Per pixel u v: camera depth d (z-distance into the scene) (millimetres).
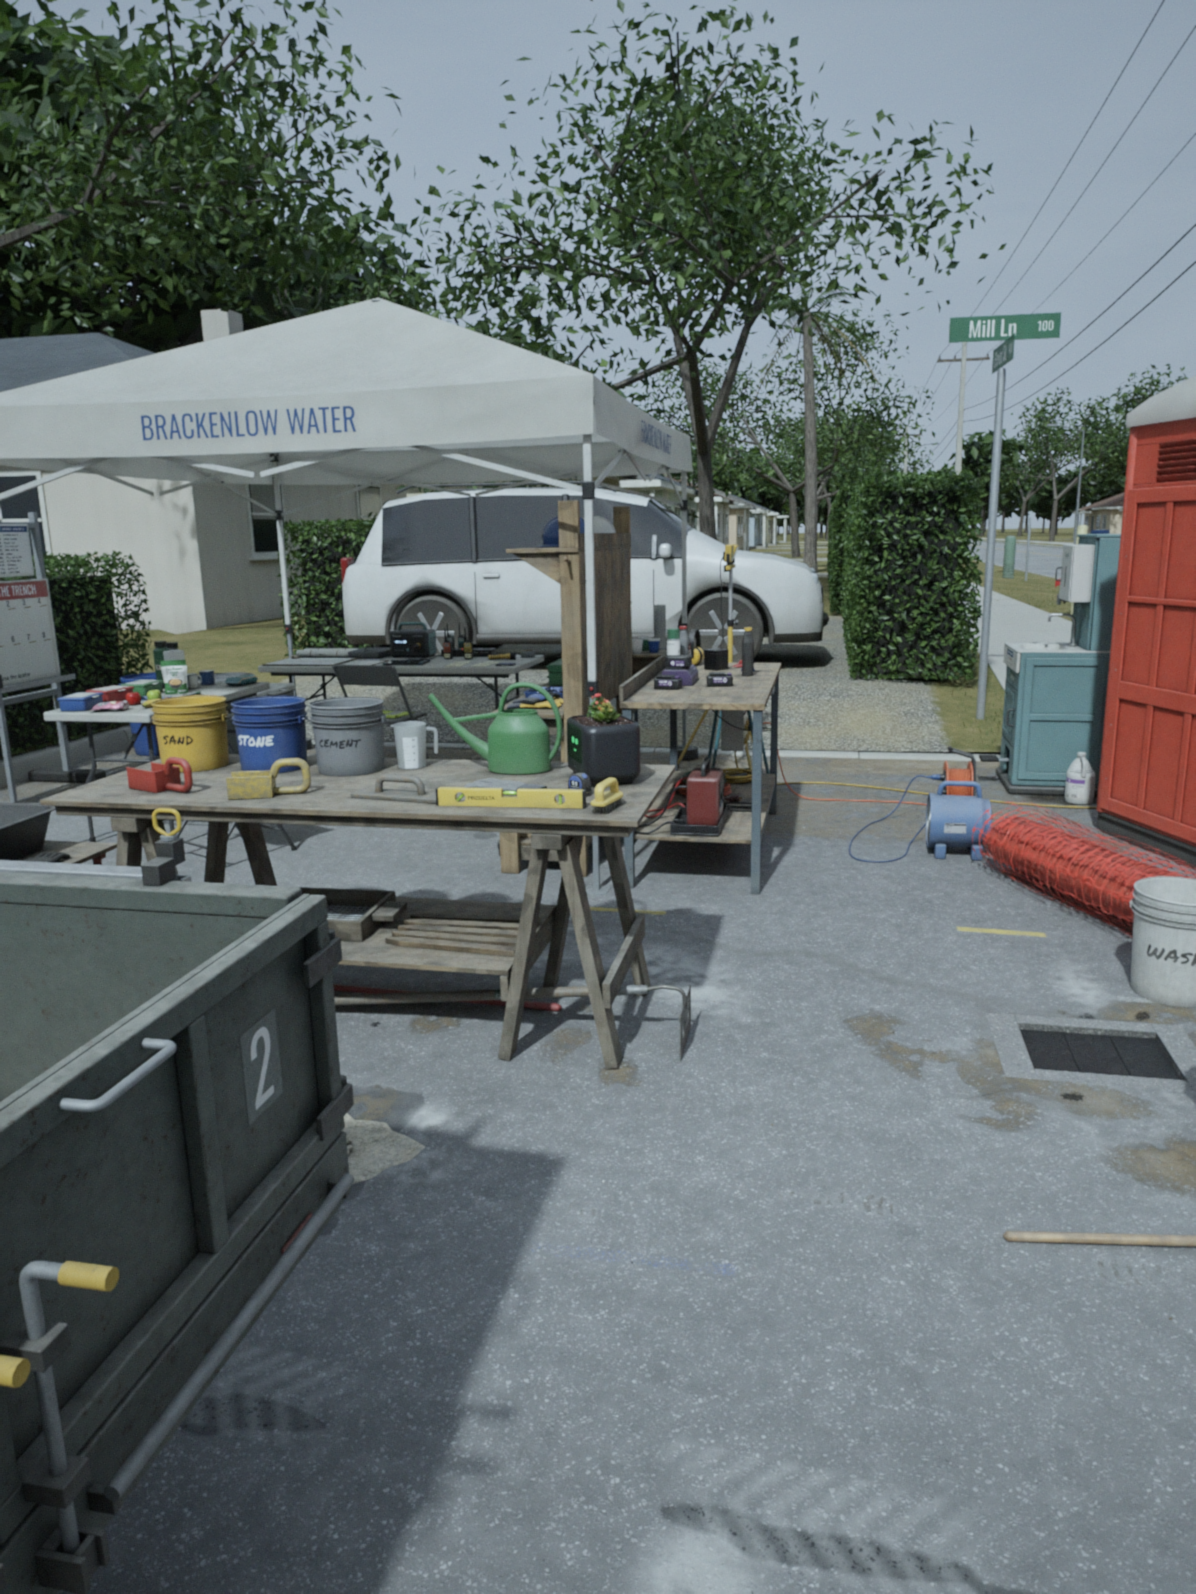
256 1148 1579
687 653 5640
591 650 4666
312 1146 1692
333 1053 1755
